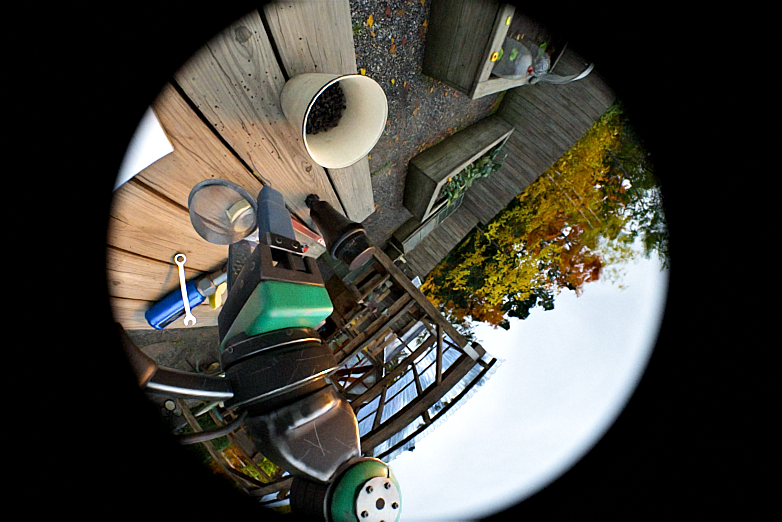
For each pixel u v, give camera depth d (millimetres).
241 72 87
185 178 118
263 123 148
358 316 3077
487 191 4020
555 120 1686
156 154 72
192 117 84
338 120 183
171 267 160
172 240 143
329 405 56
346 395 2986
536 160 2452
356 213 491
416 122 1466
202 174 132
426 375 2288
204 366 1701
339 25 99
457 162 1993
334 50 124
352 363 5529
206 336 1430
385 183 2054
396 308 1550
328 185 321
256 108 128
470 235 14037
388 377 2939
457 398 1231
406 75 926
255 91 112
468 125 2215
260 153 175
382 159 1618
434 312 1517
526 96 1769
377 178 1850
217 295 239
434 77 931
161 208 110
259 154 175
